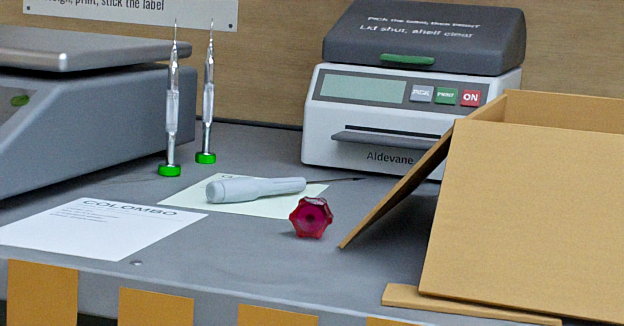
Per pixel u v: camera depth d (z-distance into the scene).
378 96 0.975
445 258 0.600
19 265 0.637
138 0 1.310
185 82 0.993
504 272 0.589
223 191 0.810
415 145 0.927
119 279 0.618
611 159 0.613
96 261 0.639
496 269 0.591
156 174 0.922
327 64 1.006
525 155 0.626
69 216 0.746
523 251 0.593
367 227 0.741
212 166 0.978
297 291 0.604
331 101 0.984
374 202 0.865
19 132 0.738
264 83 1.276
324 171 0.991
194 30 1.294
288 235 0.734
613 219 0.593
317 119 0.988
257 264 0.655
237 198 0.821
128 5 1.316
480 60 0.977
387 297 0.591
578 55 1.156
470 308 0.582
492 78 0.966
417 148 0.926
